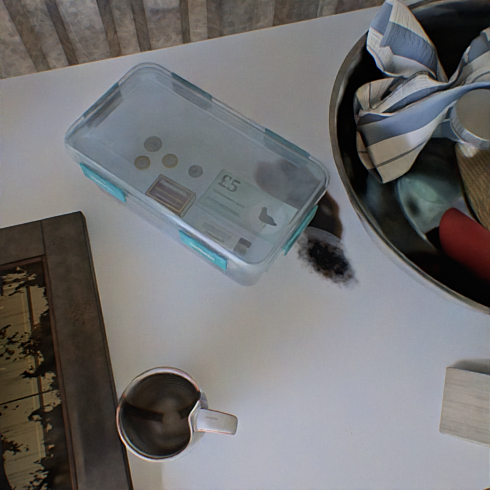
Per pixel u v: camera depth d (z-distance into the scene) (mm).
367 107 654
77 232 624
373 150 650
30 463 520
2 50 752
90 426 533
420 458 555
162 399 556
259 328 606
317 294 627
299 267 641
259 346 597
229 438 554
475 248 596
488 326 620
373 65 677
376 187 672
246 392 575
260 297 623
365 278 639
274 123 733
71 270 603
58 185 675
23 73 803
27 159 689
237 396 573
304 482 539
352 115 674
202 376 580
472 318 623
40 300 592
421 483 544
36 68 803
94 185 677
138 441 505
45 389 551
